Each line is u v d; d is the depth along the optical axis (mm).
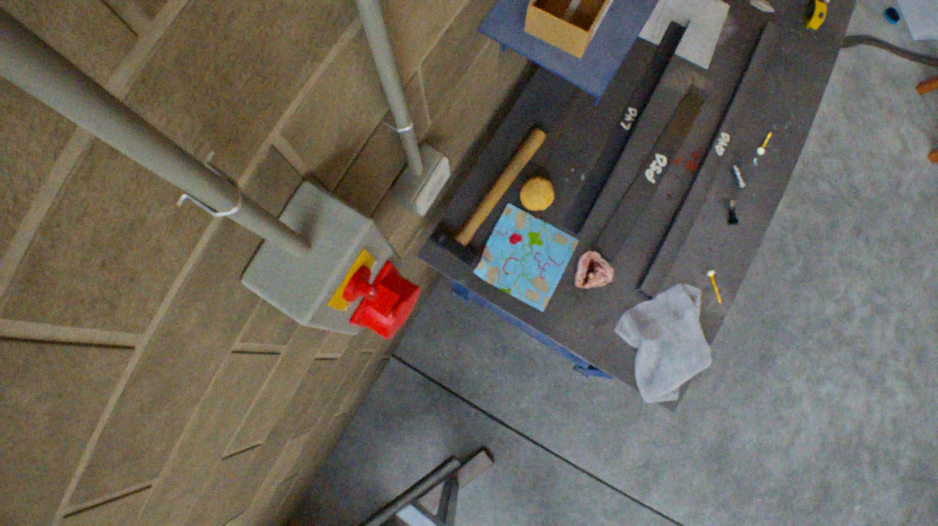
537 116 1276
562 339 1204
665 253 1189
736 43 1306
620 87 1286
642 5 831
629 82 1288
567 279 1222
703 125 1273
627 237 1235
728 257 1228
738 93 1243
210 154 385
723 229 1237
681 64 1296
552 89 1286
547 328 1208
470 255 1208
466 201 1248
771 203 1246
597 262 1202
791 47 1307
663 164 1250
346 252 573
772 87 1289
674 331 1186
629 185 1252
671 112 1277
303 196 582
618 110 1278
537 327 1208
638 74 1291
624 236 1227
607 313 1212
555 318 1211
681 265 1226
